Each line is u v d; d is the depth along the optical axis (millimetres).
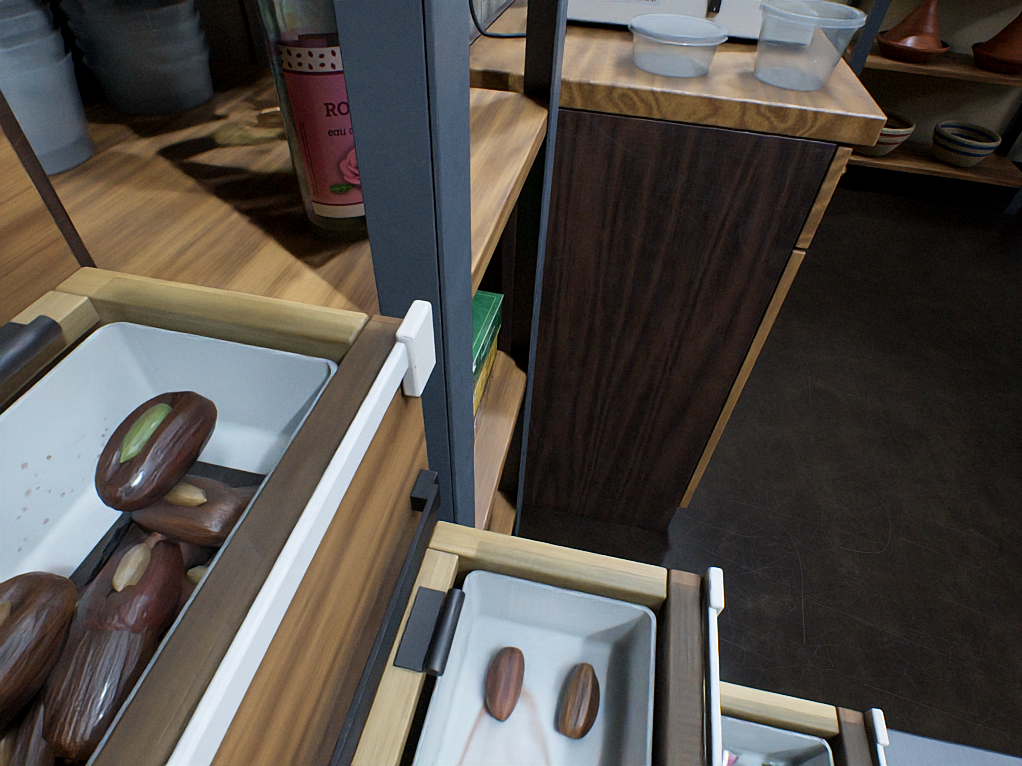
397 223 272
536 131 535
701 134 664
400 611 229
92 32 614
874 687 1032
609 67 689
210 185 435
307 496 161
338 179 352
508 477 1110
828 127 628
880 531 1270
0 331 203
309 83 312
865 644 1088
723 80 673
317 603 173
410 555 235
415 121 235
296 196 427
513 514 1107
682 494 1140
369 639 235
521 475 1025
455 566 303
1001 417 1542
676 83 656
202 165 459
